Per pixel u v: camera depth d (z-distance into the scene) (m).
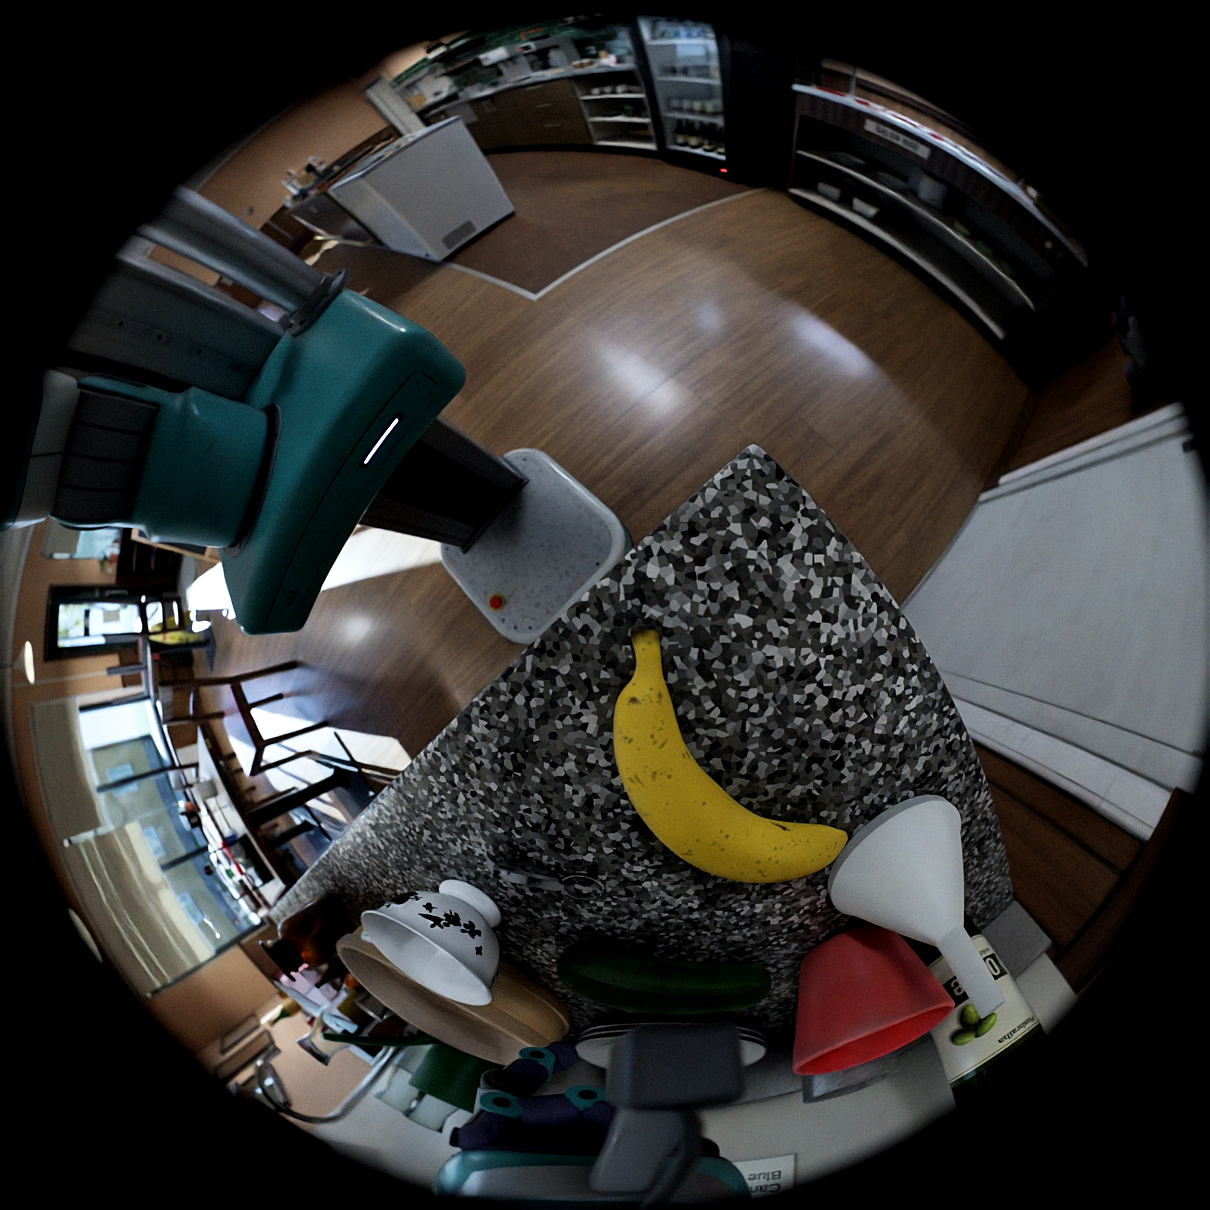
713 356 0.964
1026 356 0.531
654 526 1.040
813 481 0.928
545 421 1.097
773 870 0.114
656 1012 0.116
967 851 0.116
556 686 0.168
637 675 0.145
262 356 0.187
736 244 0.884
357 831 0.215
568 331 1.065
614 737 0.136
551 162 1.018
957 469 0.786
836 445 0.900
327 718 1.410
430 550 1.210
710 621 0.152
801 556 0.142
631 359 1.024
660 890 0.162
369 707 1.324
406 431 0.203
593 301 1.038
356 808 1.397
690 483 1.010
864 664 0.137
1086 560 0.224
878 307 0.779
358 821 0.213
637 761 0.127
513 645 1.151
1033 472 0.473
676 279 0.962
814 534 0.140
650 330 1.002
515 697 0.173
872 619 0.135
